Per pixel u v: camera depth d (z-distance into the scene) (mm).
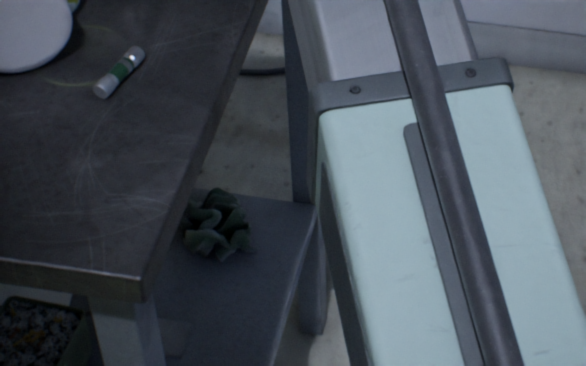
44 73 966
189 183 905
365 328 504
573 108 2196
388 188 531
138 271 826
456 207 496
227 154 2099
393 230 521
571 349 498
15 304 1404
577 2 2154
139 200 872
